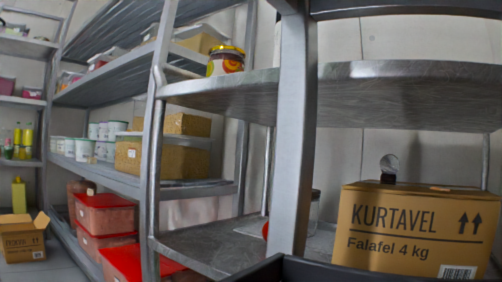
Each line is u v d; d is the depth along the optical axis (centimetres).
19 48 131.3
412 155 70.6
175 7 70.5
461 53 59.8
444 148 64.3
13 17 127.7
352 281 16.1
